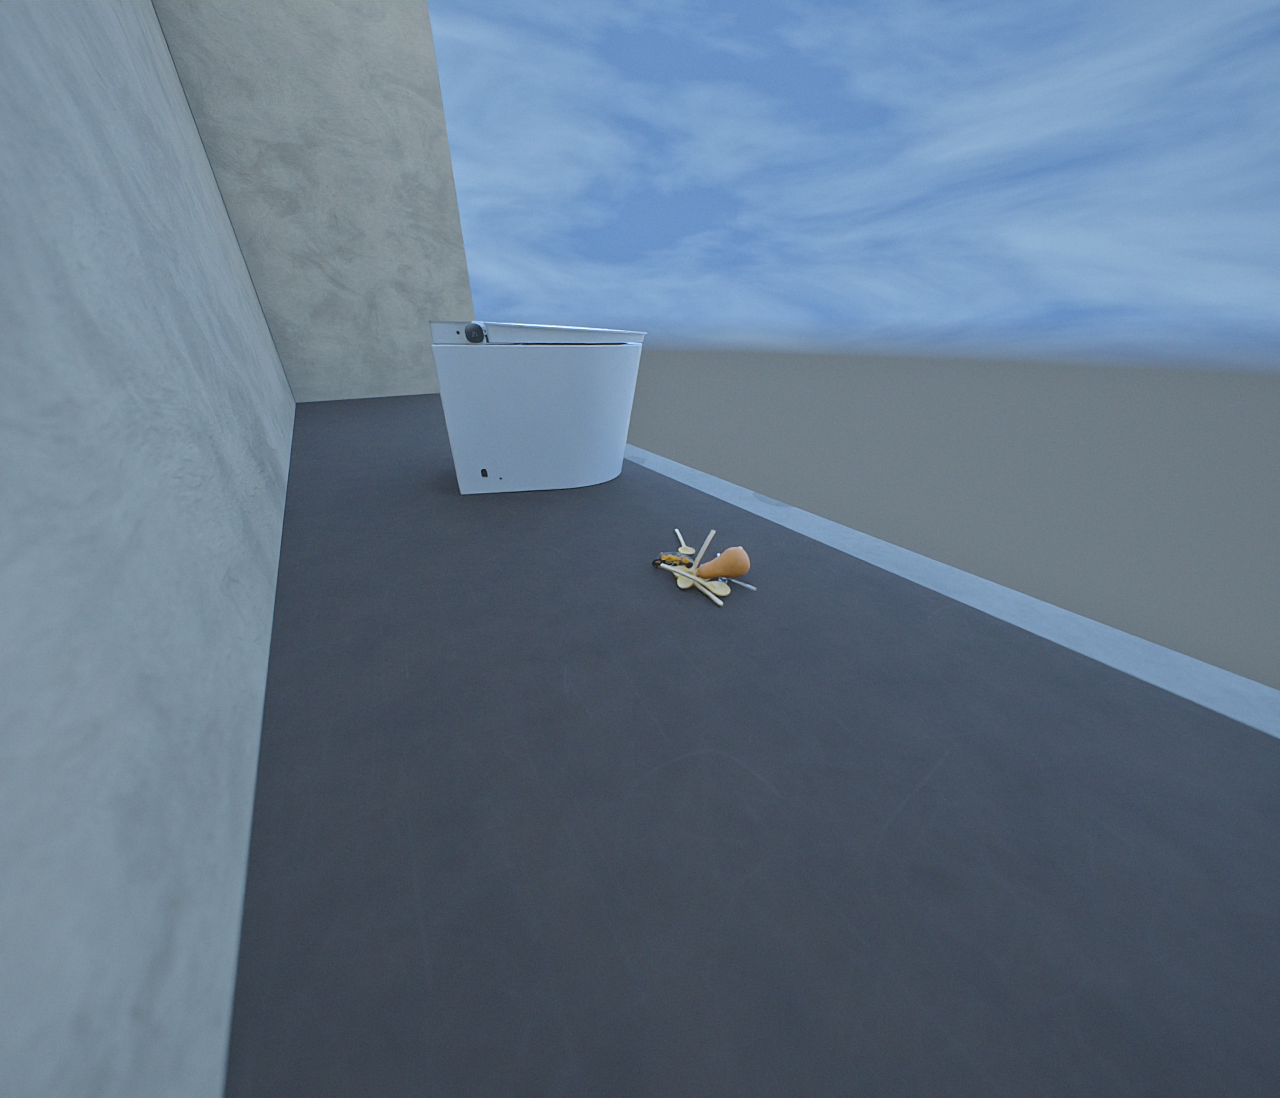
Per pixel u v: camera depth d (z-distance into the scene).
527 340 1.258
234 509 0.793
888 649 0.758
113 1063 0.241
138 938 0.284
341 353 3.003
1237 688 0.773
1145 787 0.534
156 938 0.299
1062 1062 0.333
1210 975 0.378
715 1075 0.325
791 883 0.438
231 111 2.329
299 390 2.950
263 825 0.482
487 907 0.417
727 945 0.393
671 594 0.906
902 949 0.392
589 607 0.861
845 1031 0.346
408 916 0.410
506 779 0.534
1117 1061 0.333
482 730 0.598
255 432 1.220
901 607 0.873
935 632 0.802
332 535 1.138
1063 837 0.480
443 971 0.375
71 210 0.523
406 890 0.429
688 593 0.910
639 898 0.425
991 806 0.510
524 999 0.360
